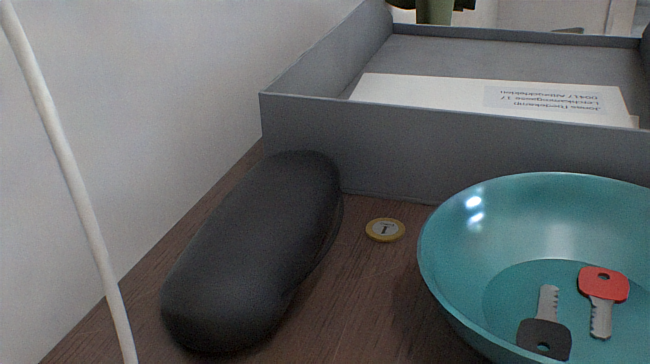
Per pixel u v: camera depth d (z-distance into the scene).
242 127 0.513
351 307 0.319
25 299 0.311
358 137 0.392
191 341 0.280
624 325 0.292
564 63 0.602
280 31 0.558
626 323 0.293
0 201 0.288
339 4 0.700
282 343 0.299
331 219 0.363
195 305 0.274
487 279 0.323
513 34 0.661
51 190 0.318
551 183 0.346
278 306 0.287
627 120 0.483
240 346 0.281
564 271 0.328
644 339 0.284
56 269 0.329
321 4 0.646
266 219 0.317
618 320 0.295
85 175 0.341
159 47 0.389
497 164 0.370
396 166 0.393
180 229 0.386
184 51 0.416
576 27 2.410
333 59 0.524
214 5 0.445
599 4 2.434
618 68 0.586
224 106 0.479
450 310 0.254
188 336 0.279
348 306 0.320
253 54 0.514
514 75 0.580
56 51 0.309
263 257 0.293
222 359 0.291
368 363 0.286
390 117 0.379
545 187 0.347
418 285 0.332
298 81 0.457
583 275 0.321
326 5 0.661
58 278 0.332
